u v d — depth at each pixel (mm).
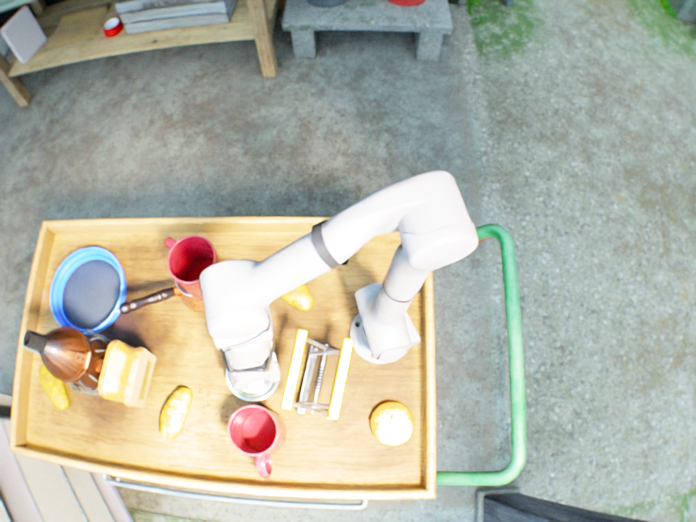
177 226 918
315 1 1892
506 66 2131
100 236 942
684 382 1623
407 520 1470
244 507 1474
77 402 821
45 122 2019
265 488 744
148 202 1856
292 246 453
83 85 2095
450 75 2096
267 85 2062
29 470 975
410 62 2118
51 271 913
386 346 739
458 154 1945
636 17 2357
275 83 2066
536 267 1782
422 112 2016
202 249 801
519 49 2179
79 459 776
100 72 2122
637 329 1700
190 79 2082
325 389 847
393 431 789
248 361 643
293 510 1476
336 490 752
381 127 1984
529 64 2144
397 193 430
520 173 1922
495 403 1609
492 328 1700
